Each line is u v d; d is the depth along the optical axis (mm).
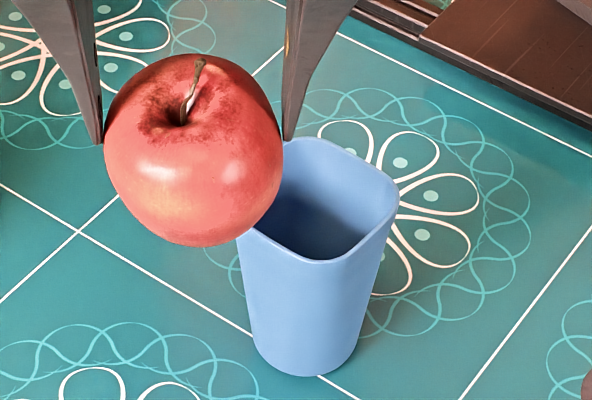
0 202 722
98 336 666
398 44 820
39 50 804
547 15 802
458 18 797
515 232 722
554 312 686
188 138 465
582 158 761
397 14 808
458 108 784
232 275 695
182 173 462
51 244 704
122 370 653
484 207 733
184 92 482
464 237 718
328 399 646
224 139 466
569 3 804
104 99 778
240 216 477
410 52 815
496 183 745
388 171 748
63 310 675
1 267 692
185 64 486
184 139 465
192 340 666
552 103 756
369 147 760
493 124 776
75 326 669
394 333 674
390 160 754
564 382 658
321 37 440
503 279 700
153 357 658
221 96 475
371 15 824
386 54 813
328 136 765
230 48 811
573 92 758
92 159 746
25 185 731
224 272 696
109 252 702
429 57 813
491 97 791
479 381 656
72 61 443
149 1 838
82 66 446
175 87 481
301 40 440
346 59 809
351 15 832
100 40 812
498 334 676
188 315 676
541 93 757
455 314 683
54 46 436
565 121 780
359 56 811
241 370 655
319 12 427
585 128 774
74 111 770
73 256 699
